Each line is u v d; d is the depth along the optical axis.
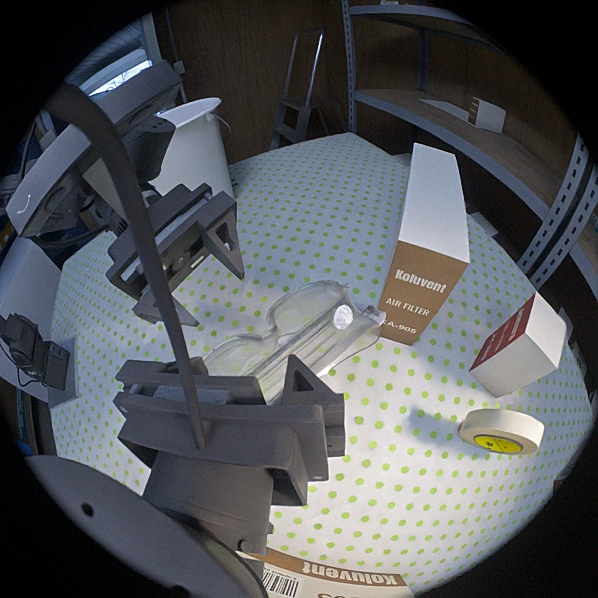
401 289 0.256
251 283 0.442
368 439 0.290
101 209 0.166
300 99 1.188
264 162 0.680
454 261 0.191
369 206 0.525
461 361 0.327
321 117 1.444
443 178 0.253
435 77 0.680
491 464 0.226
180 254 0.179
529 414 0.249
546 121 0.323
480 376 0.294
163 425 0.085
